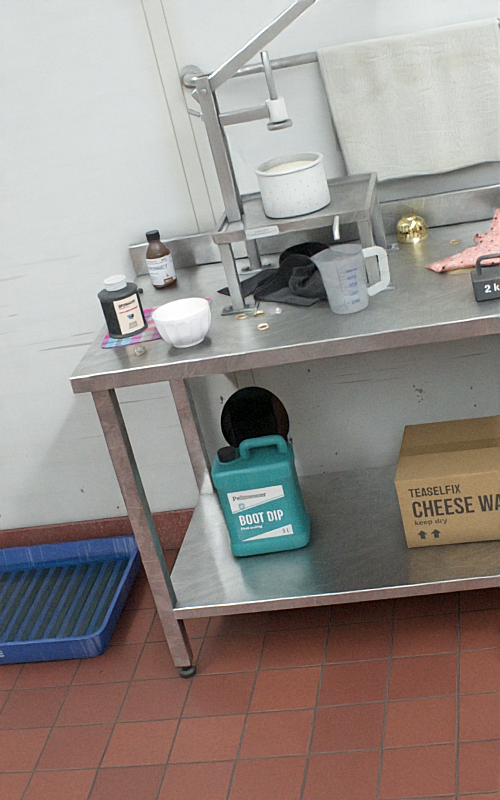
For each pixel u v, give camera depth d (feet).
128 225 10.319
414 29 9.279
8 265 10.641
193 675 9.695
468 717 8.518
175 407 10.988
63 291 10.669
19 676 10.206
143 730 9.198
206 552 10.084
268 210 8.975
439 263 8.916
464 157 9.409
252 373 10.732
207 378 10.818
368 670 9.267
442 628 9.535
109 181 10.177
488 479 9.066
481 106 9.231
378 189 9.865
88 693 9.781
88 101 9.909
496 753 8.119
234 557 9.915
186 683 9.626
